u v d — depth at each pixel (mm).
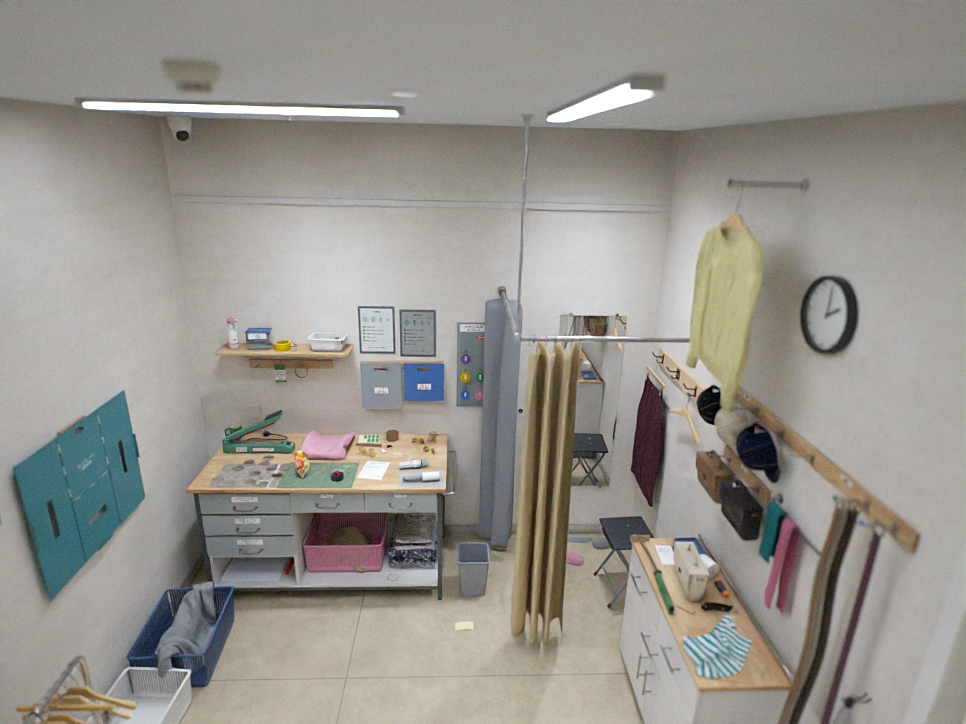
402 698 3053
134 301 3131
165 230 3457
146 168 3240
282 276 3705
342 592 3777
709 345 2478
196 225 3582
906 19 697
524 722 2940
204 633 3395
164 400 3463
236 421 4017
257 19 781
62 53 1114
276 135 3433
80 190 2675
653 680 2748
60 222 2542
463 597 3759
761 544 2408
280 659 3269
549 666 3266
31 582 2386
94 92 1923
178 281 3624
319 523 4057
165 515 3487
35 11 766
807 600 2211
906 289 1738
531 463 2978
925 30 751
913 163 1715
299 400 3985
